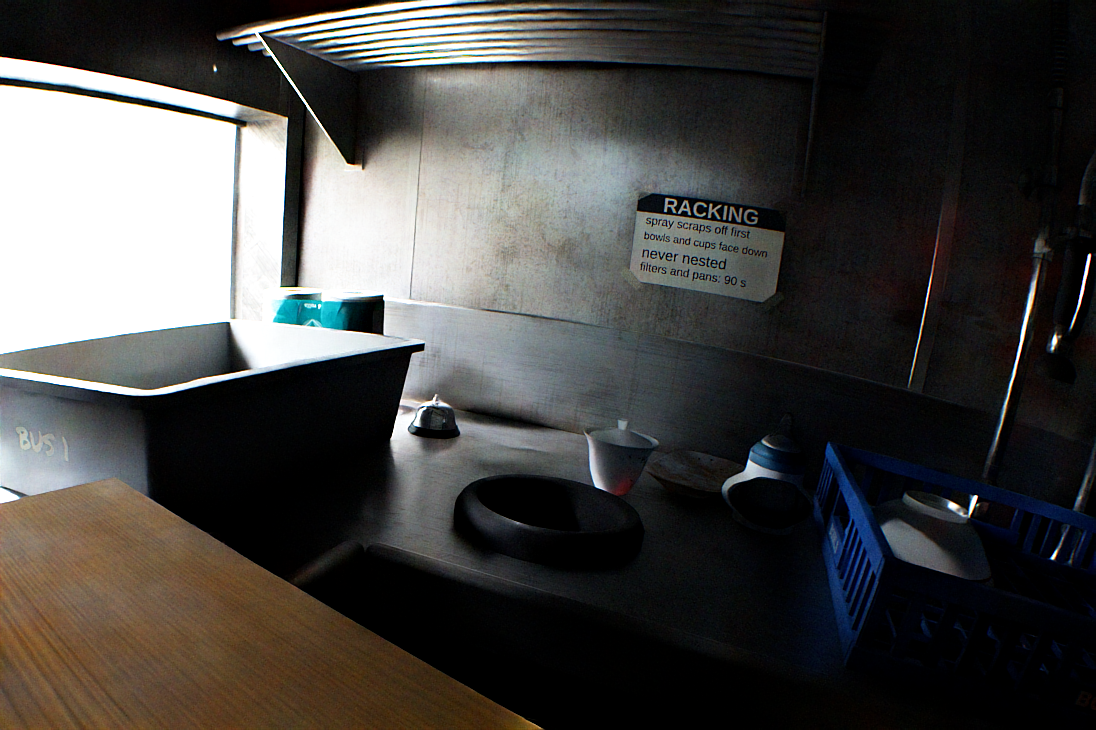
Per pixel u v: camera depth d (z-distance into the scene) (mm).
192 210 1441
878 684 475
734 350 983
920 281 818
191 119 1359
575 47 881
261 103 1120
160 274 1551
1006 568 730
